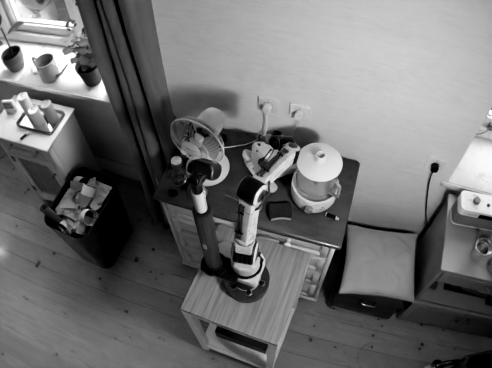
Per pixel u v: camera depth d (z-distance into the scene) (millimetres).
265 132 1947
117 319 2399
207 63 1748
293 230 1756
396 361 2235
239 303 1652
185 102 1998
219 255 1466
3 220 2742
